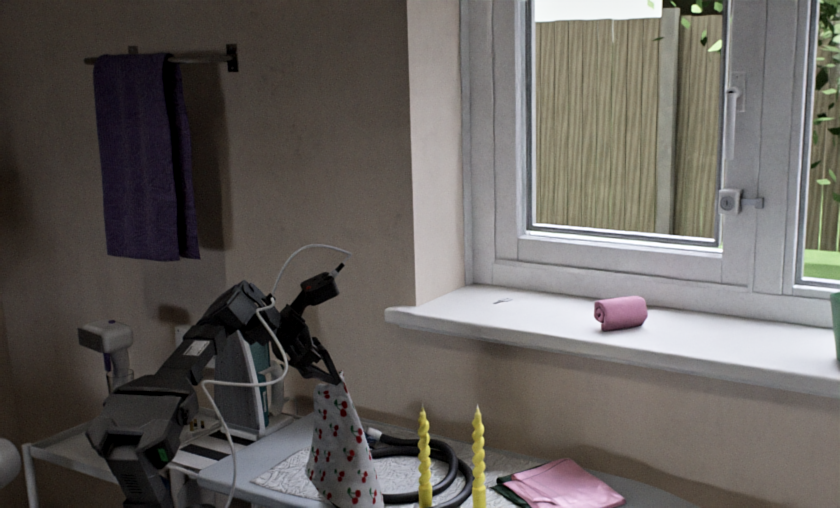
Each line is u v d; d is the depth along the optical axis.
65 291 2.596
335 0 1.946
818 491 1.627
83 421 2.669
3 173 2.636
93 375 2.605
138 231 2.149
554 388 1.858
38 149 2.536
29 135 2.544
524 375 1.887
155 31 2.227
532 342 1.810
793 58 1.721
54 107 2.468
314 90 2.019
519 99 2.035
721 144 1.839
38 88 2.487
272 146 2.110
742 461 1.687
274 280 2.186
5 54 2.529
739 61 1.774
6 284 2.731
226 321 1.320
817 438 1.610
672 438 1.749
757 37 1.749
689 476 1.746
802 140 1.760
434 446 1.843
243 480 1.775
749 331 1.777
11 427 2.821
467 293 2.084
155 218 2.103
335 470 1.511
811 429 1.613
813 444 1.616
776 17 1.721
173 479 2.515
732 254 1.852
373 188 1.989
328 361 1.475
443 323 1.909
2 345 2.770
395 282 2.008
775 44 1.731
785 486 1.656
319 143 2.040
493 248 2.121
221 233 2.245
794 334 1.753
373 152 1.971
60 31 2.399
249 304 1.352
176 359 1.242
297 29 2.010
